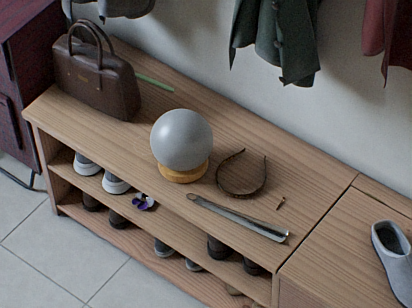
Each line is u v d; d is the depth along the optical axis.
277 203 2.516
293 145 2.625
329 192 2.533
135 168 2.592
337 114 2.481
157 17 2.693
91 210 2.997
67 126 2.681
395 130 2.383
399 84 2.270
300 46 2.168
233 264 2.667
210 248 2.660
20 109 2.814
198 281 2.856
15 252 2.998
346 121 2.477
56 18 2.721
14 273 2.955
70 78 2.662
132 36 2.830
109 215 2.941
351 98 2.408
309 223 2.478
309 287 2.371
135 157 2.613
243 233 2.465
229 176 2.570
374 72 2.297
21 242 3.019
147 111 2.706
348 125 2.482
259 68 2.558
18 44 2.643
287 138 2.639
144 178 2.572
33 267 2.967
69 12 2.566
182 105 2.715
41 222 3.060
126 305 2.882
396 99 2.310
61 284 2.929
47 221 3.062
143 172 2.584
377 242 2.387
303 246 2.439
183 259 2.901
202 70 2.723
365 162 2.537
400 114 2.335
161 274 2.881
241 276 2.644
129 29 2.816
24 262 2.977
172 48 2.744
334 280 2.380
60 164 2.879
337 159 2.602
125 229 2.967
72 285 2.926
